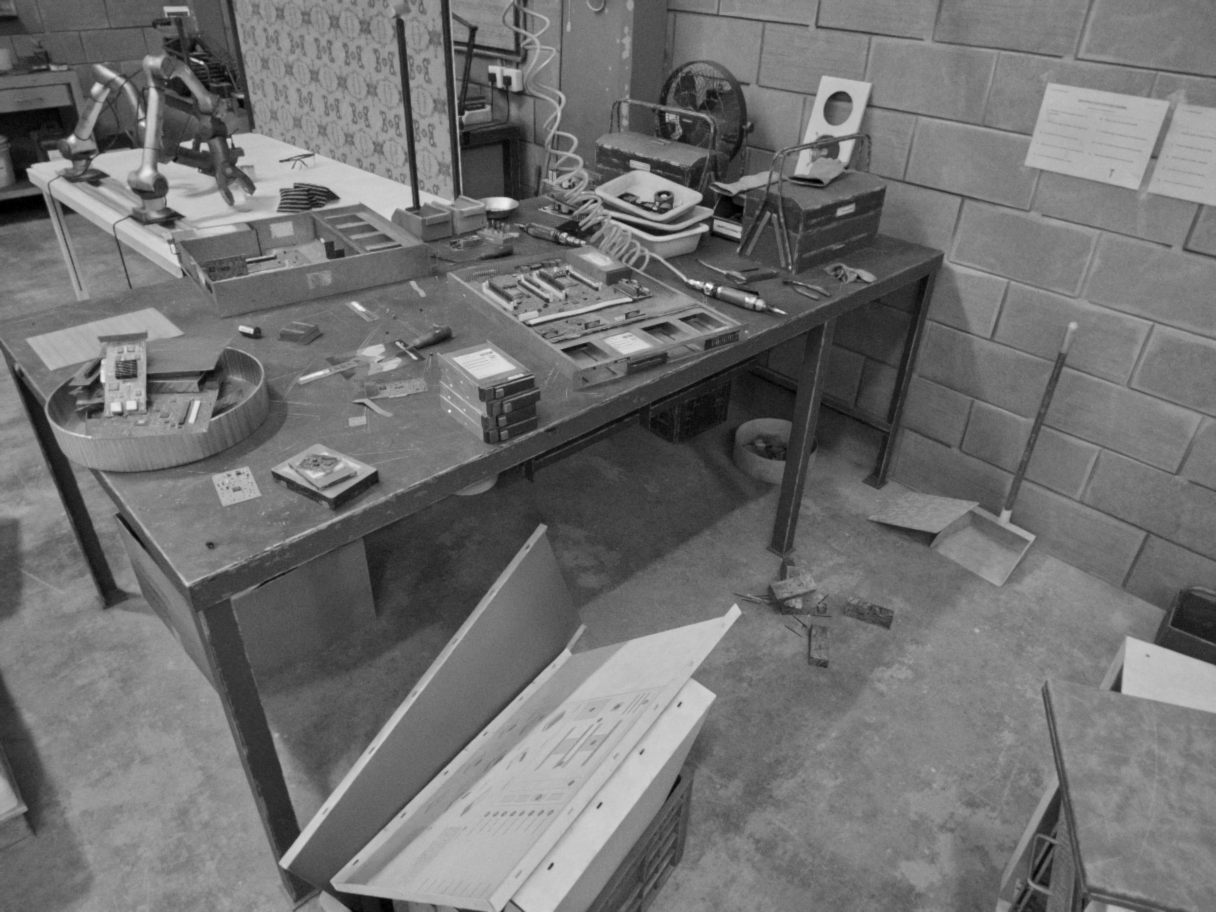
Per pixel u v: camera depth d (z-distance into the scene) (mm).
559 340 1850
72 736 1969
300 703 2077
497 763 1472
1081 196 2222
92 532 2274
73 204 2925
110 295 2057
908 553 2650
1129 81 2049
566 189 2656
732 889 1704
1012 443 2618
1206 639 2339
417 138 2972
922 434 2851
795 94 2734
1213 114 1947
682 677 1327
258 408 1532
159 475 1405
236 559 1228
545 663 1772
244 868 1710
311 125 3459
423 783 1512
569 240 2430
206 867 1708
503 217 2651
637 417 2821
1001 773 1958
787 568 2418
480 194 3811
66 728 1988
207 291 2003
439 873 1198
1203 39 1912
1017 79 2232
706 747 2001
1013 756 2000
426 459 1470
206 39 5583
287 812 1522
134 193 2593
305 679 2143
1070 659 2276
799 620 2371
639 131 3118
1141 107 2048
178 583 1225
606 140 2794
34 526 2637
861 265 2392
